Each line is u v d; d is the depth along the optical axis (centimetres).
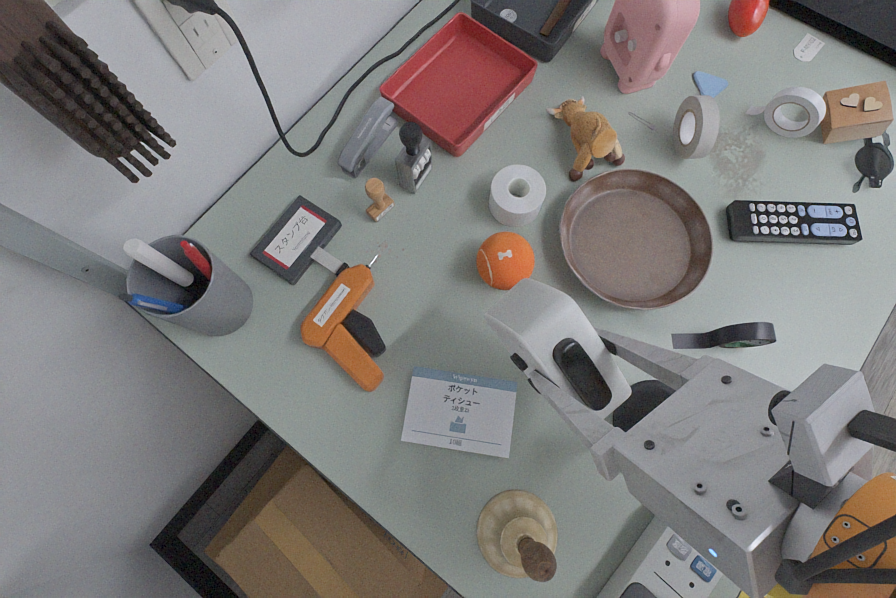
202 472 114.1
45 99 30.2
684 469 26.6
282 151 61.7
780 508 23.2
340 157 58.1
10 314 47.5
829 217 57.2
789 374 54.0
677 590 44.3
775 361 54.4
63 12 35.8
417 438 51.3
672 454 27.6
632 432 29.8
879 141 62.4
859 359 54.5
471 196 60.0
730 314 55.9
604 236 58.0
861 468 25.2
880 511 20.5
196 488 117.3
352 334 55.1
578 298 56.4
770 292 56.7
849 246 58.3
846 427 19.5
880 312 56.0
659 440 28.6
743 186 60.5
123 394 70.4
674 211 58.8
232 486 127.8
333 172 60.9
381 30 67.5
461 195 60.1
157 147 38.6
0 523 65.6
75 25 36.9
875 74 65.3
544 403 53.0
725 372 30.6
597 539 49.2
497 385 52.9
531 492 50.5
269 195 60.0
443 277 57.1
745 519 23.4
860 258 57.9
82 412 65.4
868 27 64.2
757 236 56.5
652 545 45.6
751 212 57.4
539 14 67.6
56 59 31.0
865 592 19.7
